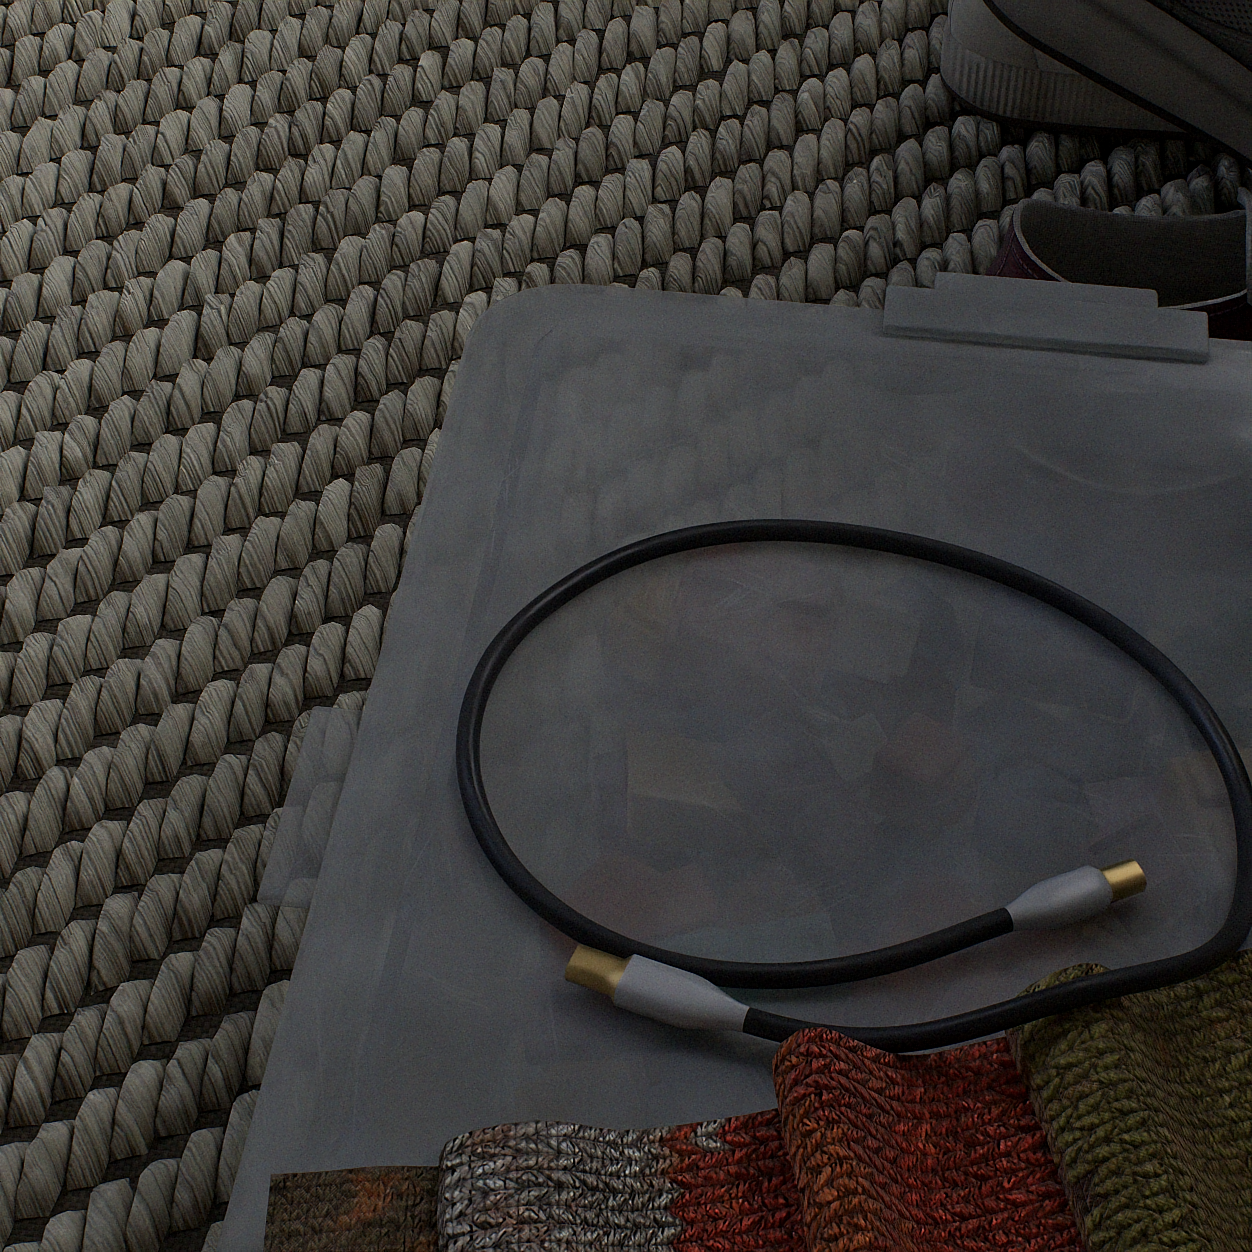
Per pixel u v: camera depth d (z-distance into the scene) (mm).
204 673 996
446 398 1105
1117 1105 615
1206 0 1004
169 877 921
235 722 977
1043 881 681
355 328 1138
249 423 1094
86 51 1293
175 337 1127
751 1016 649
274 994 883
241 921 918
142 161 1226
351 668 1000
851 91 1278
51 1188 836
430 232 1187
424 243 1191
